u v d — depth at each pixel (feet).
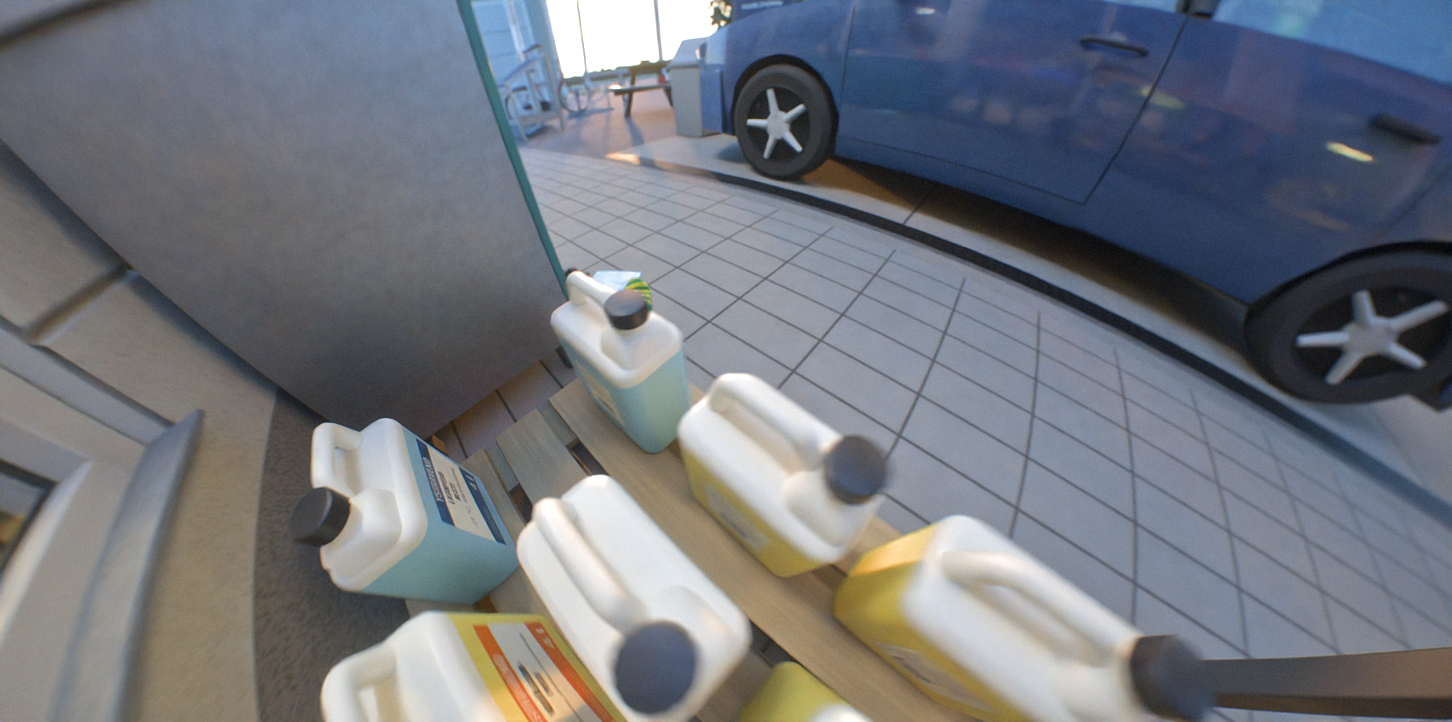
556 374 2.587
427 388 1.691
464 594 0.995
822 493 0.691
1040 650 0.436
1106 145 2.143
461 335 1.728
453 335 1.689
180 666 0.268
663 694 0.373
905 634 0.614
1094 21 1.684
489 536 1.099
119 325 0.465
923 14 2.672
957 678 0.531
